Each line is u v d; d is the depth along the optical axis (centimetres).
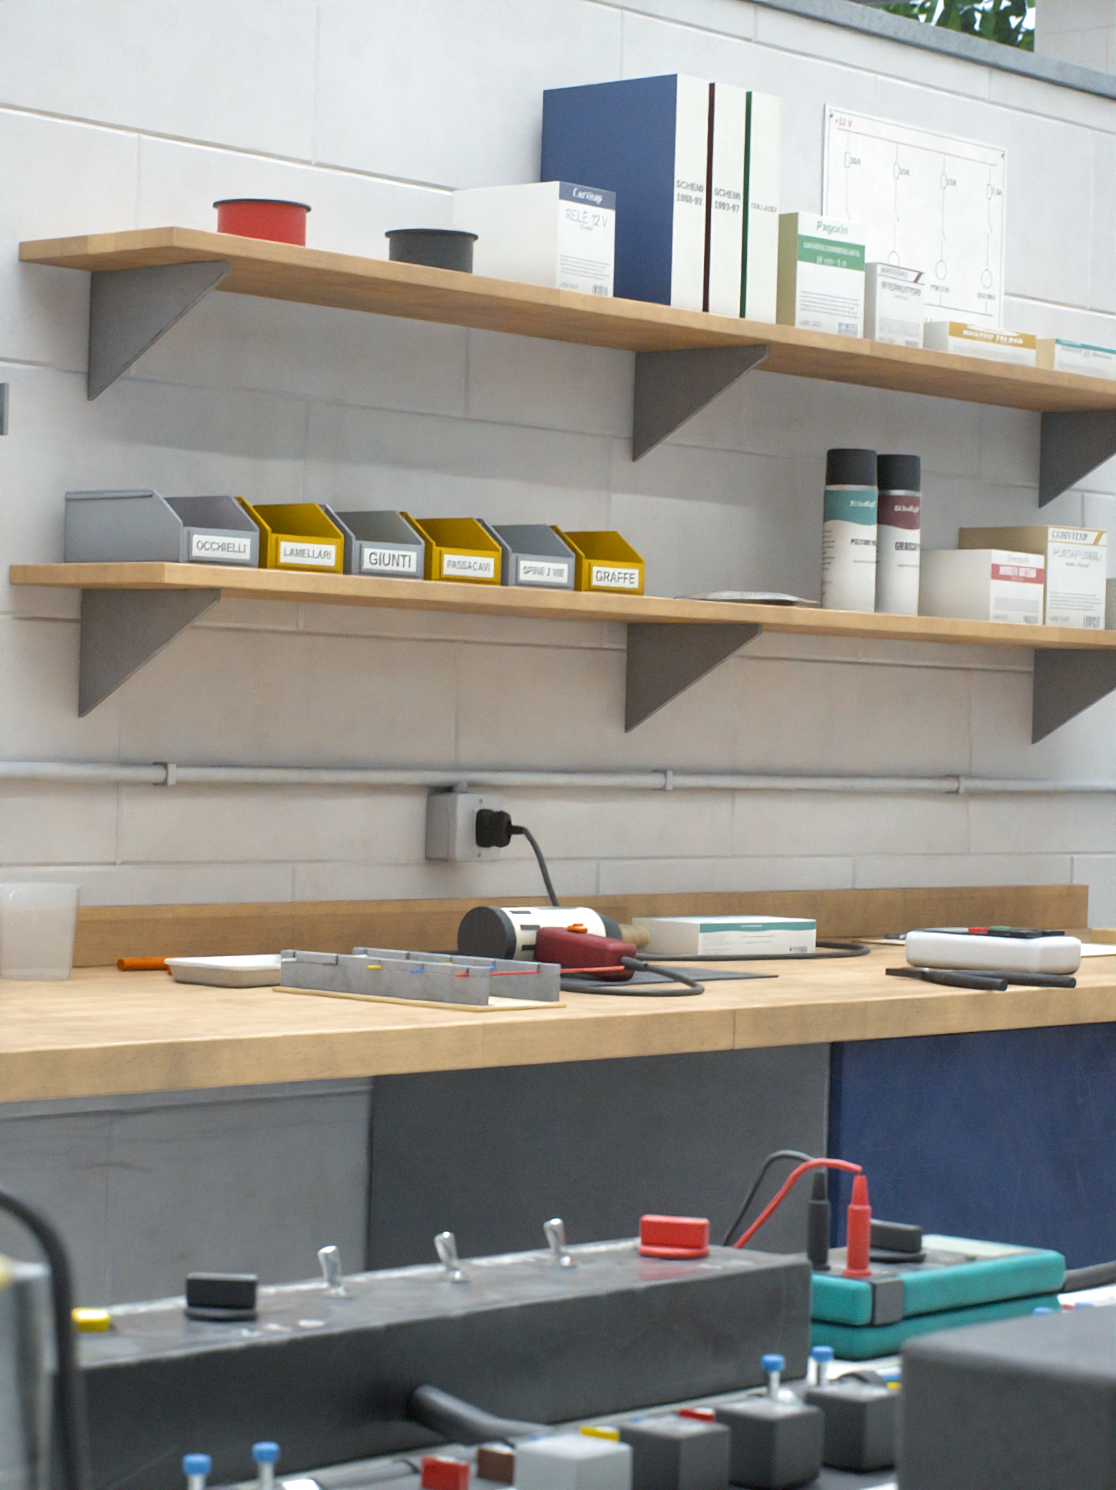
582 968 339.5
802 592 460.8
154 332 364.9
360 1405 145.7
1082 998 385.7
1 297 363.4
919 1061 370.9
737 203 414.4
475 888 417.1
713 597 430.1
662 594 440.4
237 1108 390.2
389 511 383.3
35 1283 71.2
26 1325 71.1
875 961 417.1
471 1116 394.0
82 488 371.8
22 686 366.7
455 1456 137.7
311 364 395.6
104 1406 135.6
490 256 400.7
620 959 366.3
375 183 402.2
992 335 455.4
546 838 426.0
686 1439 123.9
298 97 393.1
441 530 394.6
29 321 366.1
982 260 487.4
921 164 476.6
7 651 365.1
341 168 398.4
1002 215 490.5
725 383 425.8
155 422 379.0
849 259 432.9
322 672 398.0
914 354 438.2
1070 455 495.2
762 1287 164.8
